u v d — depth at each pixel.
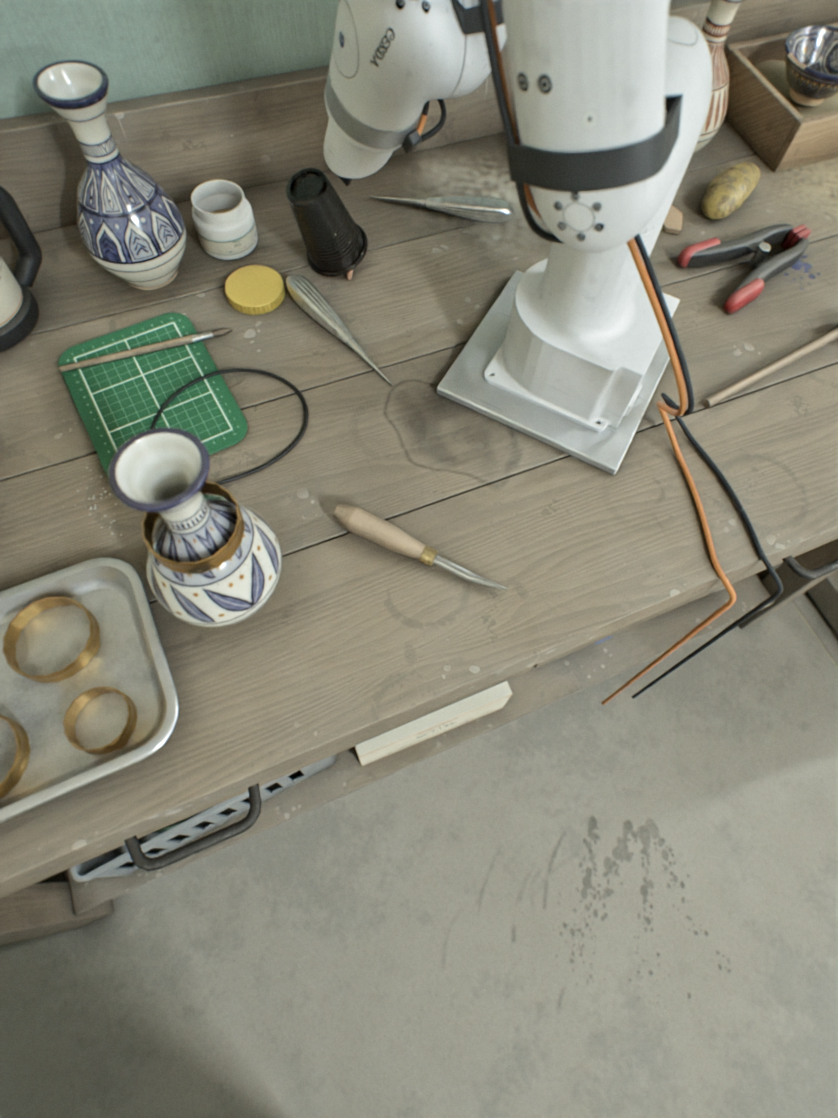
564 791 1.293
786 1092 1.107
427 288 0.689
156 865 0.528
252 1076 1.070
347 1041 1.097
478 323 0.672
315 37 0.658
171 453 0.385
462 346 0.657
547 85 0.317
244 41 0.636
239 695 0.493
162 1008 1.101
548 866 1.232
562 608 0.540
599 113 0.318
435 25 0.438
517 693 1.209
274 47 0.651
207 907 1.168
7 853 0.438
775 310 0.708
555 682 1.223
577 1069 1.100
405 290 0.686
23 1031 1.079
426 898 1.196
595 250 0.394
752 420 0.639
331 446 0.595
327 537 0.555
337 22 0.454
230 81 0.660
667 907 1.214
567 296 0.531
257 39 0.639
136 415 0.592
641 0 0.282
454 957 1.158
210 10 0.606
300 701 0.494
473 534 0.565
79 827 0.447
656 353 0.656
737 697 1.398
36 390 0.602
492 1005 1.131
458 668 0.512
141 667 0.494
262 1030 1.096
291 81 0.666
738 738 1.360
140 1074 1.063
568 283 0.521
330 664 0.507
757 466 0.615
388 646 0.517
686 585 0.556
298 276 0.655
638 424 0.616
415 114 0.503
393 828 1.244
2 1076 1.054
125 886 1.035
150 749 0.453
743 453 0.621
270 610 0.523
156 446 0.381
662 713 1.373
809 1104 1.102
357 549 0.552
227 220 0.651
